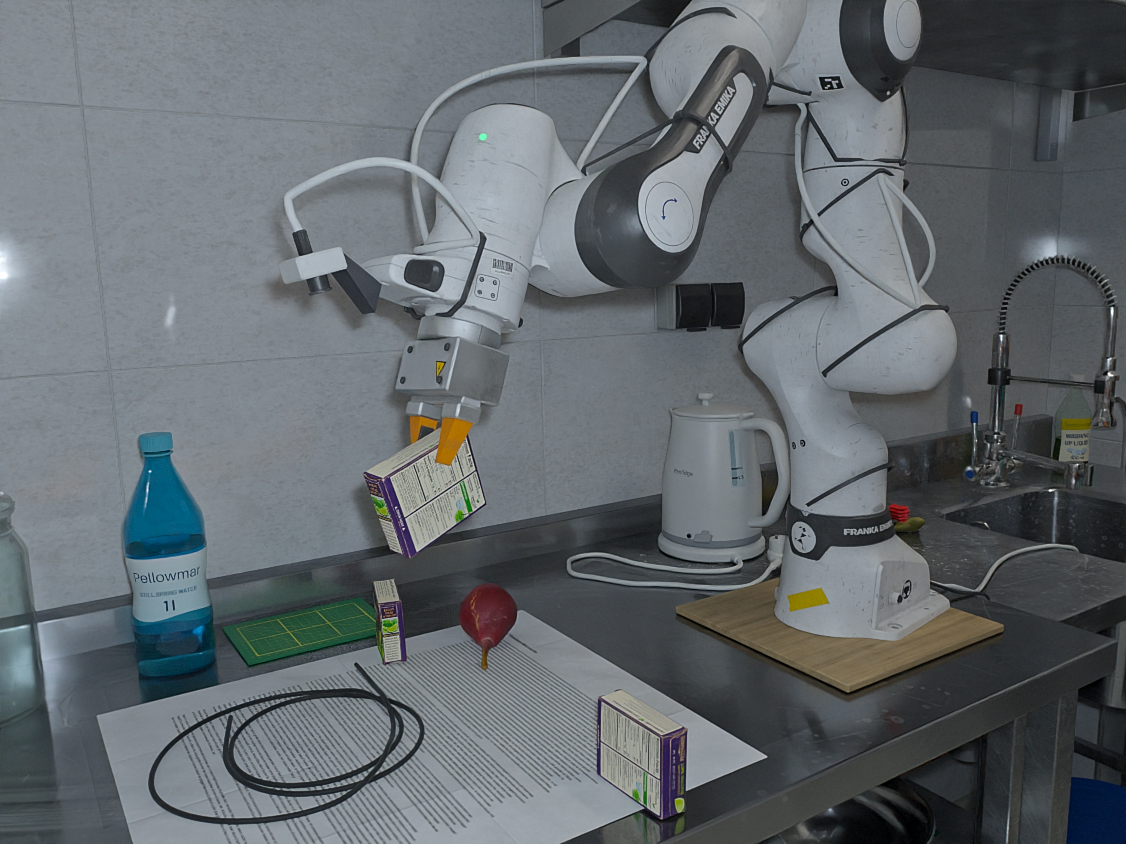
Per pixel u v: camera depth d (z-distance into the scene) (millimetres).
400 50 1229
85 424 1084
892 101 988
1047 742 1093
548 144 737
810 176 1023
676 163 703
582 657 1037
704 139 726
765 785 777
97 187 1057
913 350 956
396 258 664
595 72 1397
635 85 1440
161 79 1079
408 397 1302
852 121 980
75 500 1089
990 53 1635
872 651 1016
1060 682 997
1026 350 2124
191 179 1110
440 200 724
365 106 1214
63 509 1083
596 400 1481
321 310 1218
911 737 859
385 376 1279
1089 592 1294
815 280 1717
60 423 1069
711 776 790
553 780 789
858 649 1022
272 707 924
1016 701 953
